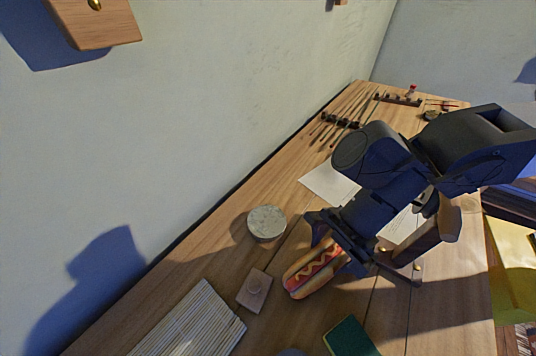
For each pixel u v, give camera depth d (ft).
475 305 1.086
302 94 2.157
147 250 1.222
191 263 1.222
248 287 1.022
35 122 0.610
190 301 1.042
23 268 0.739
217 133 1.303
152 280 1.149
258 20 1.188
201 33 0.929
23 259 0.728
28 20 0.523
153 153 0.982
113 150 0.826
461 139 0.605
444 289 1.140
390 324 1.019
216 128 1.276
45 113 0.620
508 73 3.858
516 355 3.041
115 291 1.148
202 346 0.922
